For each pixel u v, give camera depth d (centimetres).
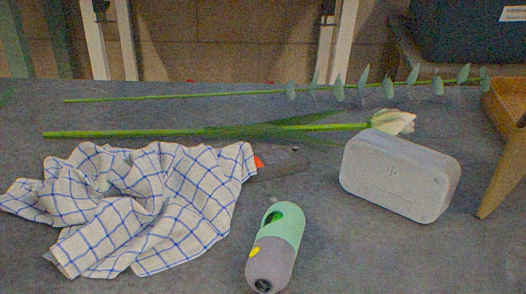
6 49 165.1
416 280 44.9
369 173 50.7
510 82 66.7
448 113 66.0
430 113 66.0
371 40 205.2
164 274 45.5
